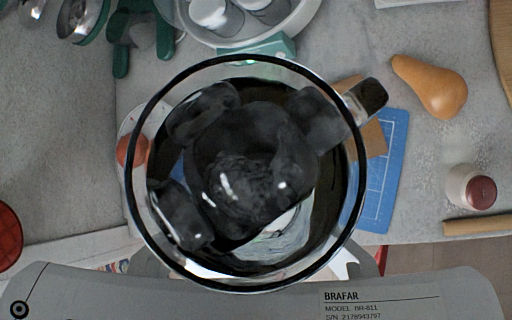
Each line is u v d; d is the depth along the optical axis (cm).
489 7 32.4
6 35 40.4
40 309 8.7
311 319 9.2
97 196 60.5
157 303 9.6
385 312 9.2
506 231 34.0
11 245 36.8
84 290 9.7
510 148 33.6
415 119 40.0
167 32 55.8
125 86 64.4
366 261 12.0
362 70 43.0
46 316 8.5
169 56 56.3
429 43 38.2
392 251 123.9
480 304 8.9
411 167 40.6
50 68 50.4
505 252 100.1
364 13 42.2
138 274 11.4
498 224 33.0
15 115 43.7
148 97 61.2
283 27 41.3
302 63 47.0
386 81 41.6
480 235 35.9
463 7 35.0
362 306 9.5
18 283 9.2
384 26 41.0
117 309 9.2
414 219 40.5
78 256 52.8
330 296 9.9
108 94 64.5
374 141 42.1
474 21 34.5
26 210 45.0
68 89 54.6
